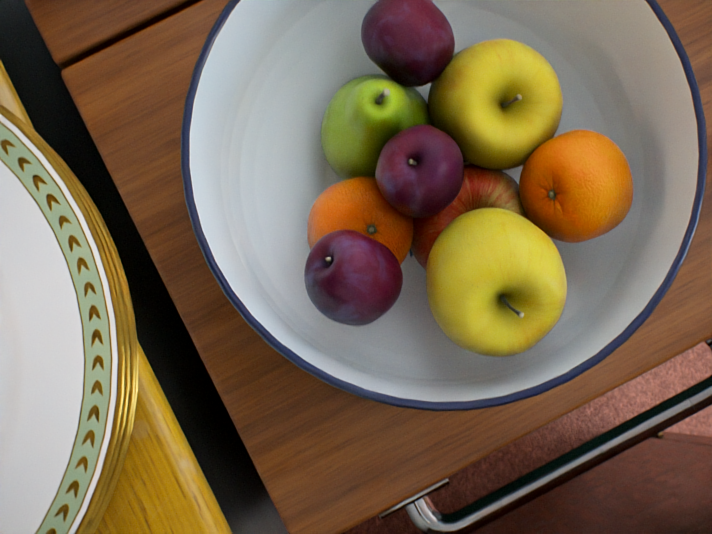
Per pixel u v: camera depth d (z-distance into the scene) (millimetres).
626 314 571
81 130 1246
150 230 689
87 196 443
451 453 672
